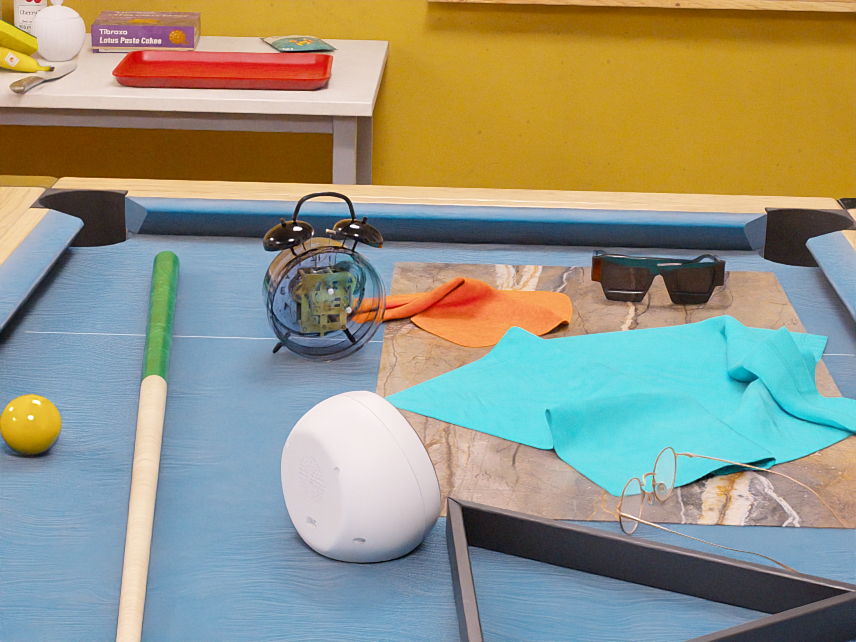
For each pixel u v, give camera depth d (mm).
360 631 1292
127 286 2072
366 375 1804
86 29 4037
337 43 3957
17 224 2149
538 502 1512
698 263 2030
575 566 1392
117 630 1264
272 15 4019
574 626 1306
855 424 1671
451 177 4111
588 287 2102
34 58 3699
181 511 1482
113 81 3481
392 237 2272
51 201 2291
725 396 1757
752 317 2007
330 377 1796
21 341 1880
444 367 1827
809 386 1739
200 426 1663
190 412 1696
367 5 4008
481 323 1961
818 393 1741
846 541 1455
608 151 4086
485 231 2258
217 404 1718
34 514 1471
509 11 4004
